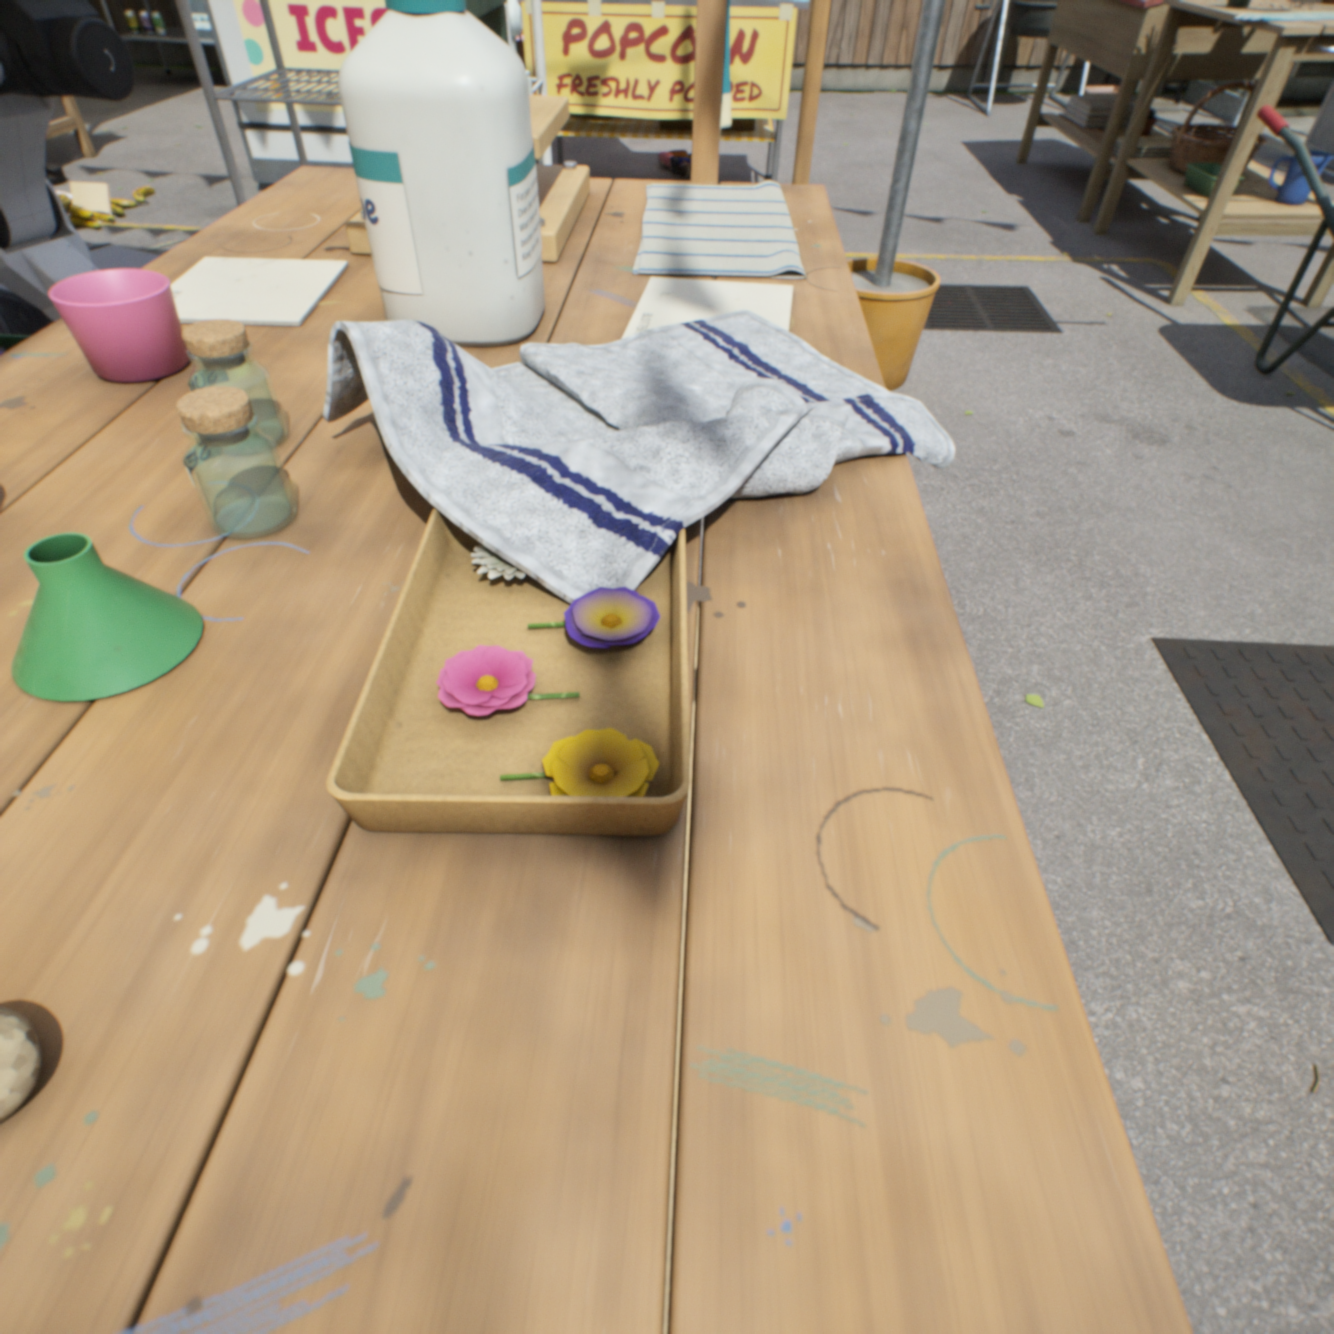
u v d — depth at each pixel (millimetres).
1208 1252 919
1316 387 2519
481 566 446
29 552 363
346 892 303
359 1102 251
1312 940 1190
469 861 313
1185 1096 1034
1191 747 1455
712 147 1143
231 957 285
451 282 632
